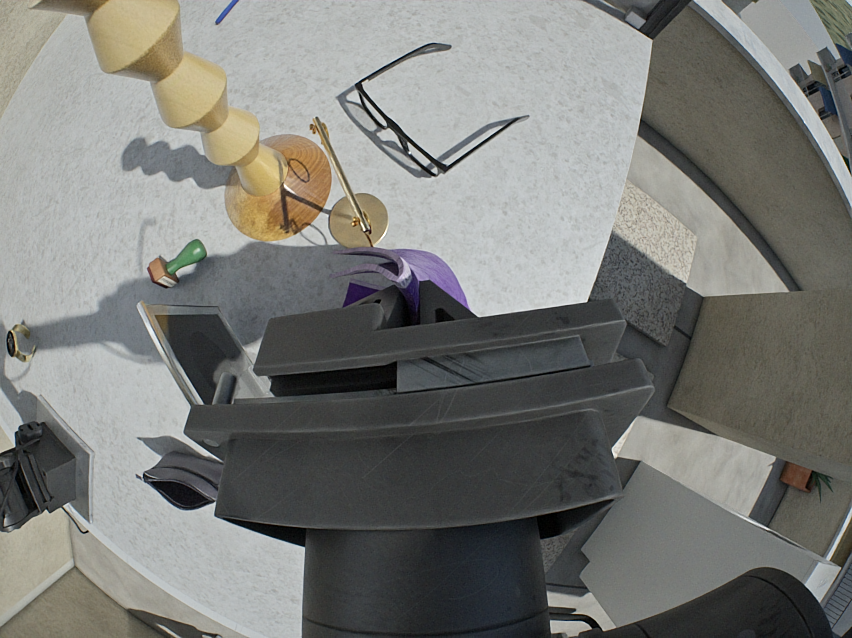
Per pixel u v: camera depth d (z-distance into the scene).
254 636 0.315
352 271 0.158
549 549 1.065
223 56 0.319
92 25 0.058
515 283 0.340
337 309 0.084
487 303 0.338
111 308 0.308
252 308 0.322
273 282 0.324
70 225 0.301
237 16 0.319
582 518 0.068
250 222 0.308
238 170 0.251
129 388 0.309
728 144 0.911
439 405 0.062
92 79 0.299
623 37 0.359
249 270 0.322
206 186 0.319
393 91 0.333
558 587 1.100
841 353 0.428
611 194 0.350
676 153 1.152
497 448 0.058
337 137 0.329
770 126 0.672
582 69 0.351
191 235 0.317
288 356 0.076
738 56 0.549
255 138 0.212
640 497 1.009
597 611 1.117
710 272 1.156
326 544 0.055
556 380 0.061
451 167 0.302
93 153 0.303
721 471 1.166
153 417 0.311
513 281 0.340
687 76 0.780
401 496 0.055
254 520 0.053
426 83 0.336
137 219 0.311
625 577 0.813
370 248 0.156
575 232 0.346
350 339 0.077
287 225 0.315
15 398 0.284
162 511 0.309
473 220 0.338
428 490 0.055
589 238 0.347
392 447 0.061
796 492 1.133
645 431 1.125
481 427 0.061
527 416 0.060
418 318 0.123
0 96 0.245
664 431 1.133
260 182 0.269
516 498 0.051
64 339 0.299
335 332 0.079
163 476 0.252
